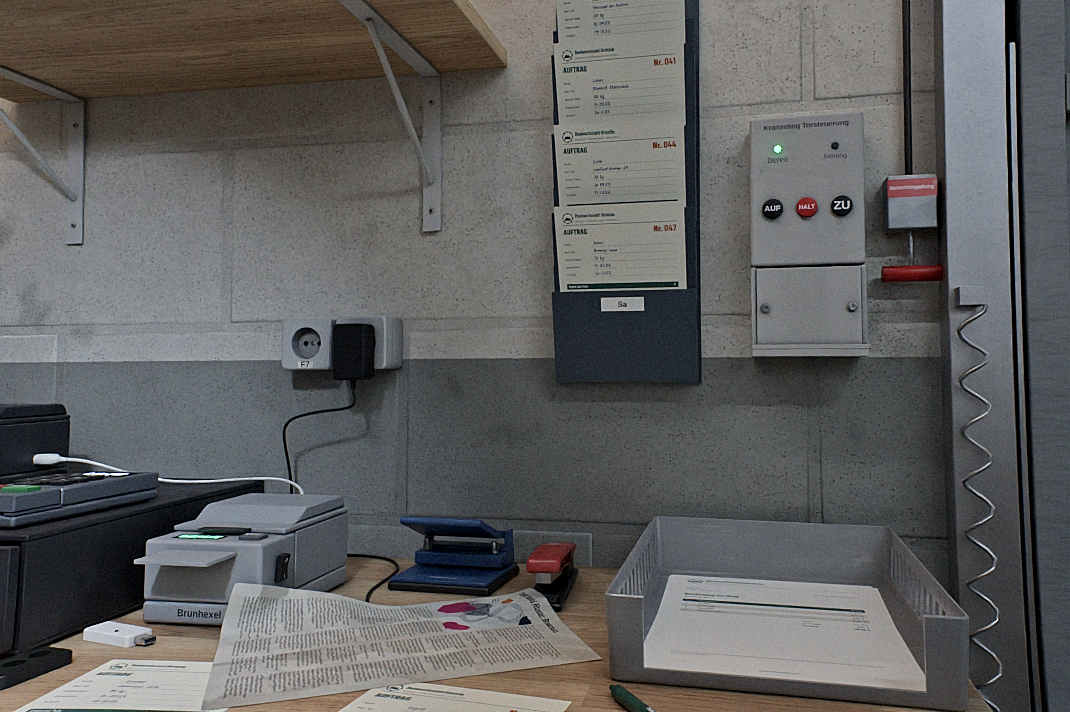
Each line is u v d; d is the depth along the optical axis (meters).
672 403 1.003
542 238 1.048
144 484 0.879
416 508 1.066
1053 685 0.862
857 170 0.922
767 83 0.998
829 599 0.853
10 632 0.711
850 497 0.955
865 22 0.977
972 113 0.905
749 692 0.624
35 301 1.203
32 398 1.196
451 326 1.070
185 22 0.933
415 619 0.801
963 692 0.591
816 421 0.968
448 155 1.081
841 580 0.927
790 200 0.936
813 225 0.929
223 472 1.127
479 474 1.050
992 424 0.885
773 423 0.976
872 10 0.976
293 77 1.103
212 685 0.642
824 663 0.670
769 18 1.002
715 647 0.705
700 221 1.007
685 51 0.976
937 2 0.941
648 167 0.963
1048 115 0.889
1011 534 0.877
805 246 0.930
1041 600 0.868
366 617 0.799
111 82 1.128
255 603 0.773
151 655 0.714
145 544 0.856
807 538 0.940
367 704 0.603
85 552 0.781
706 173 1.008
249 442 1.121
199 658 0.704
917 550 0.938
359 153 1.108
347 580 0.953
